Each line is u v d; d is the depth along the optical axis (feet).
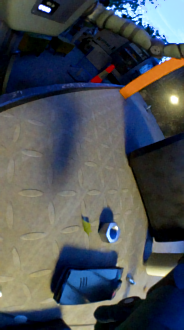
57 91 0.521
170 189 0.654
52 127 0.479
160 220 0.735
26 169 0.355
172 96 2.785
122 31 0.609
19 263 0.230
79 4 0.274
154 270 0.539
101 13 0.458
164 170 0.658
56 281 0.274
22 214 0.301
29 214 0.317
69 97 0.622
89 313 0.255
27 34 2.579
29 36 2.653
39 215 0.339
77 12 0.373
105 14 0.453
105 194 0.590
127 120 1.195
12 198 0.295
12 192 0.301
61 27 0.513
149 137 1.727
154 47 0.640
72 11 0.340
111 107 1.004
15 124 0.359
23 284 0.197
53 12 0.285
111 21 0.521
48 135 0.454
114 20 0.504
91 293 0.277
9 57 0.786
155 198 0.735
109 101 1.026
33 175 0.367
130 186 0.797
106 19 0.514
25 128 0.387
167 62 0.867
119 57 9.356
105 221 0.533
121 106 1.230
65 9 0.293
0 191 0.274
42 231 0.326
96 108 0.798
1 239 0.227
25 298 0.167
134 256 0.611
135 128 1.308
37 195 0.357
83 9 0.353
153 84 2.864
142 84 1.240
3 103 0.302
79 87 0.670
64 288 0.233
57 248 0.336
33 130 0.410
